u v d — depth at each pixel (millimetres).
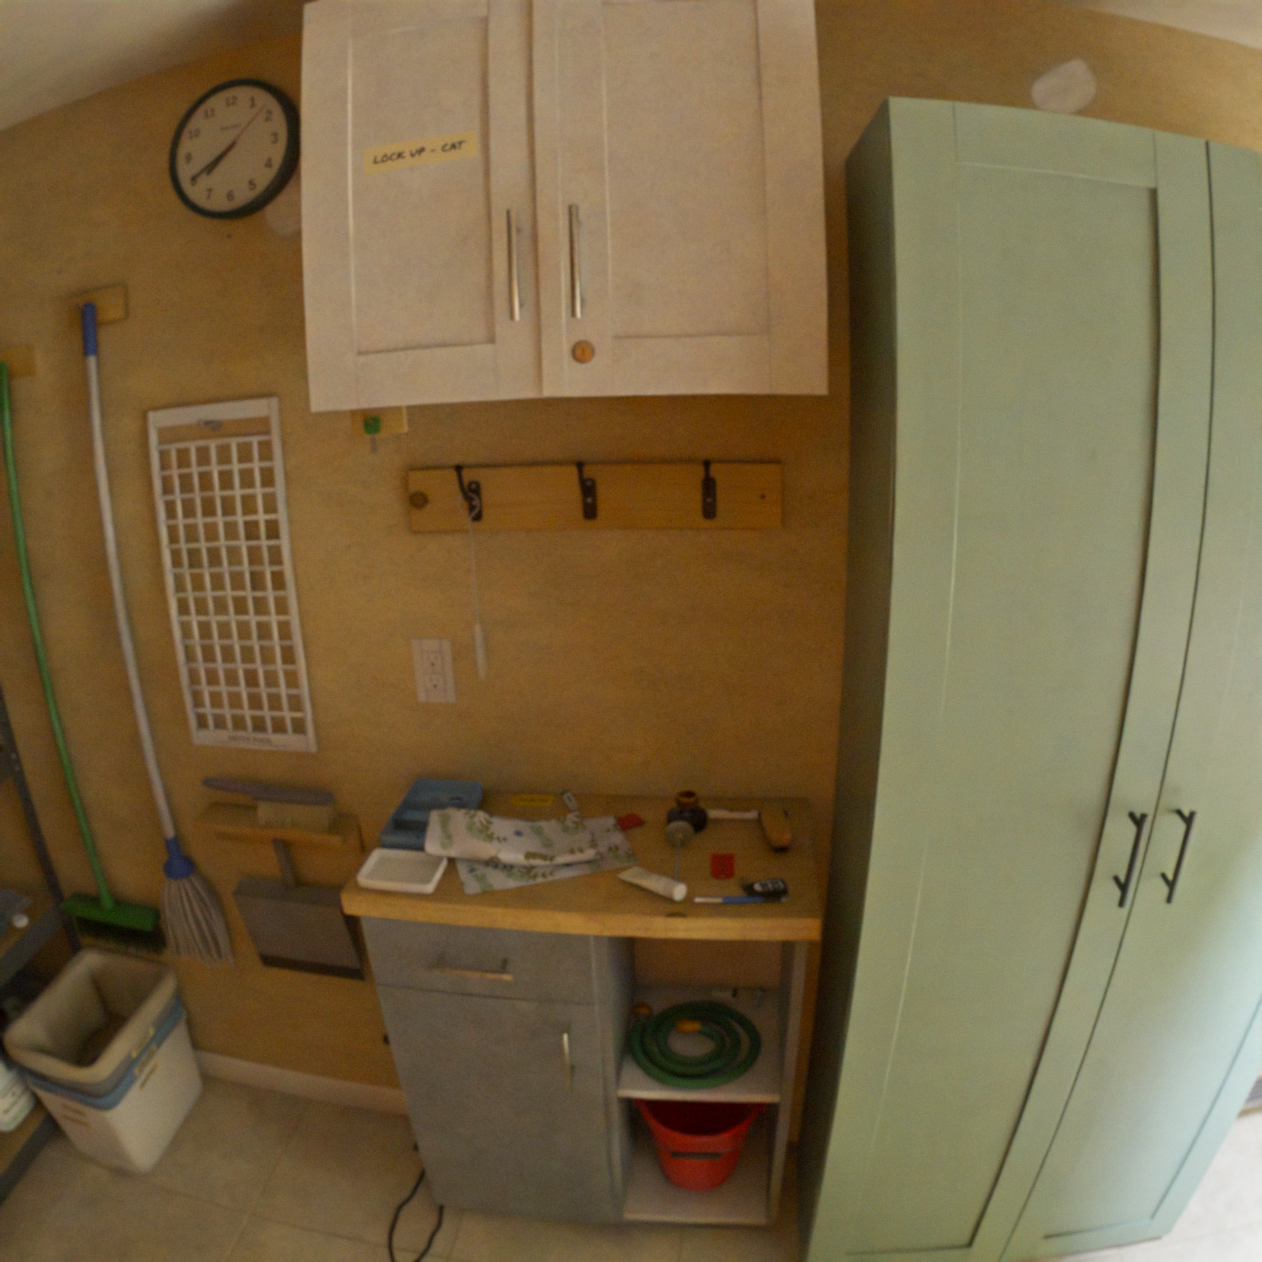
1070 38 1098
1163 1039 1161
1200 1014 1140
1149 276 846
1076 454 922
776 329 1054
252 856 1738
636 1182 1623
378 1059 1887
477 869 1358
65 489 1530
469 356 1105
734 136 990
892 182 850
